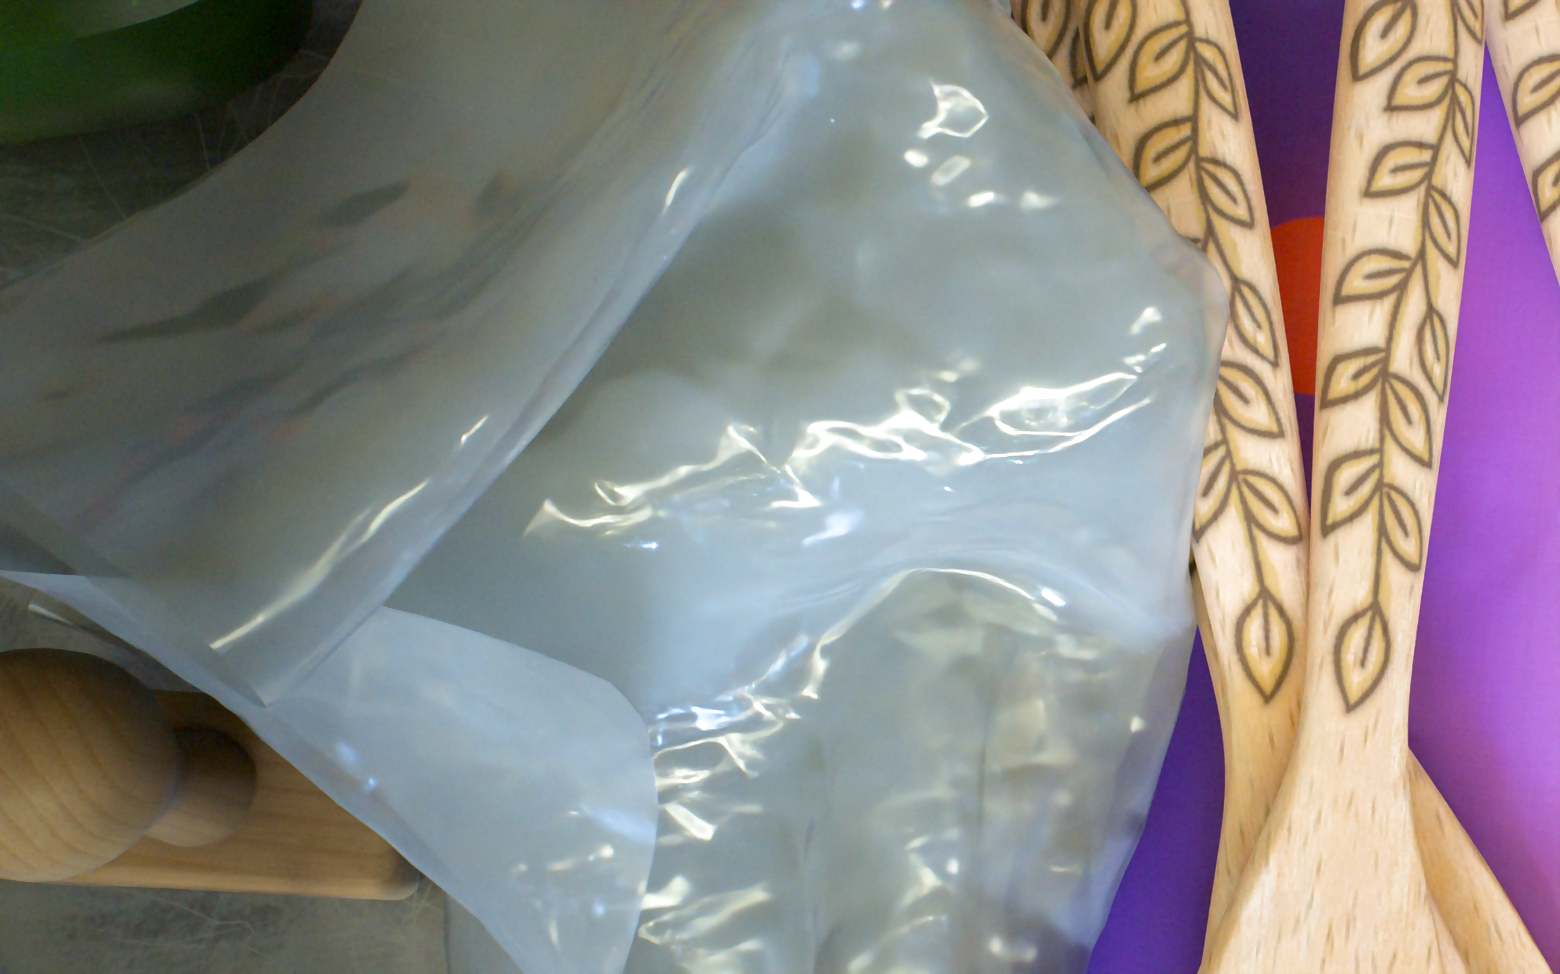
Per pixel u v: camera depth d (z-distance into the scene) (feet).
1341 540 1.245
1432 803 1.296
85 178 1.447
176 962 1.365
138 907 1.371
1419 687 1.360
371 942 1.363
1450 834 1.294
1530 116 1.376
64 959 1.368
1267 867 1.200
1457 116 1.310
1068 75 1.324
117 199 1.444
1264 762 1.252
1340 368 1.263
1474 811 1.347
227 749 1.312
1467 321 1.395
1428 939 1.228
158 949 1.367
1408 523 1.259
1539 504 1.375
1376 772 1.231
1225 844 1.250
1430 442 1.273
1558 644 1.361
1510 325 1.394
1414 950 1.224
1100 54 1.283
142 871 1.319
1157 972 1.338
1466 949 1.287
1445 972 1.251
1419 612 1.367
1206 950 1.244
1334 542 1.245
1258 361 1.271
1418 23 1.309
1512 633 1.363
